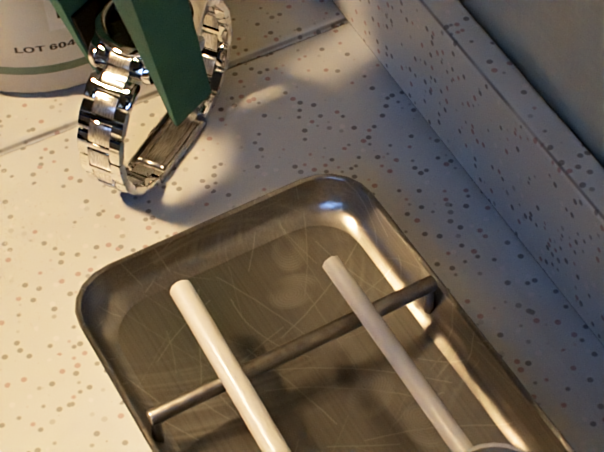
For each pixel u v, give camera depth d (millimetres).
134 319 587
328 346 576
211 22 641
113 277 589
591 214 541
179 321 586
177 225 618
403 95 658
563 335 578
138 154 641
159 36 553
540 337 578
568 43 545
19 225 621
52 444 557
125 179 600
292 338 579
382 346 545
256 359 550
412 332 579
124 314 589
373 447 548
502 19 585
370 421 555
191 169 637
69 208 626
